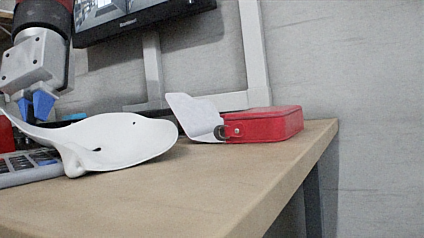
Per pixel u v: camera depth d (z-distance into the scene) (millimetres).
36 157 301
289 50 584
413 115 490
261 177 202
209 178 215
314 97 570
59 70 369
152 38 715
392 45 496
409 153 498
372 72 516
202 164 267
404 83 493
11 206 187
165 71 732
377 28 505
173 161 297
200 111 468
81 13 754
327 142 404
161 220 143
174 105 425
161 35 728
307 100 577
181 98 450
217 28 654
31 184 250
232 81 650
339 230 568
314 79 567
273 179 194
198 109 467
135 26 669
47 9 394
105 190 209
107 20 709
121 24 689
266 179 196
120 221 146
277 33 592
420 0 468
